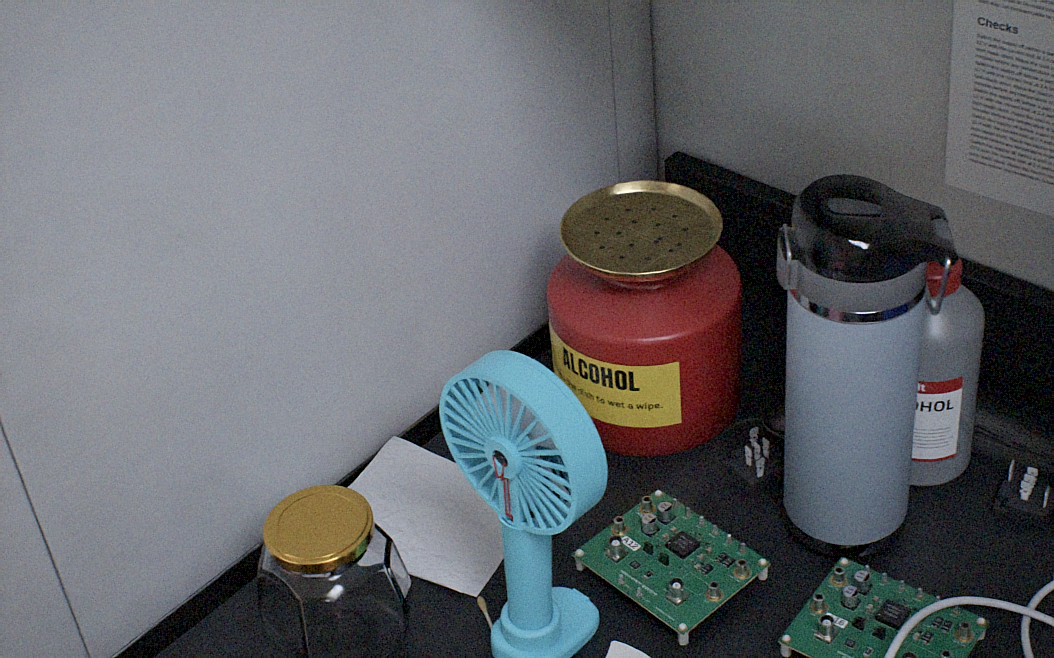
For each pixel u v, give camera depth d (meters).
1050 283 1.113
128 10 0.867
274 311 1.036
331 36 0.987
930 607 0.972
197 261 0.970
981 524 1.065
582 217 1.127
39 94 0.843
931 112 1.106
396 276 1.115
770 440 1.145
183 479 1.027
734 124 1.239
